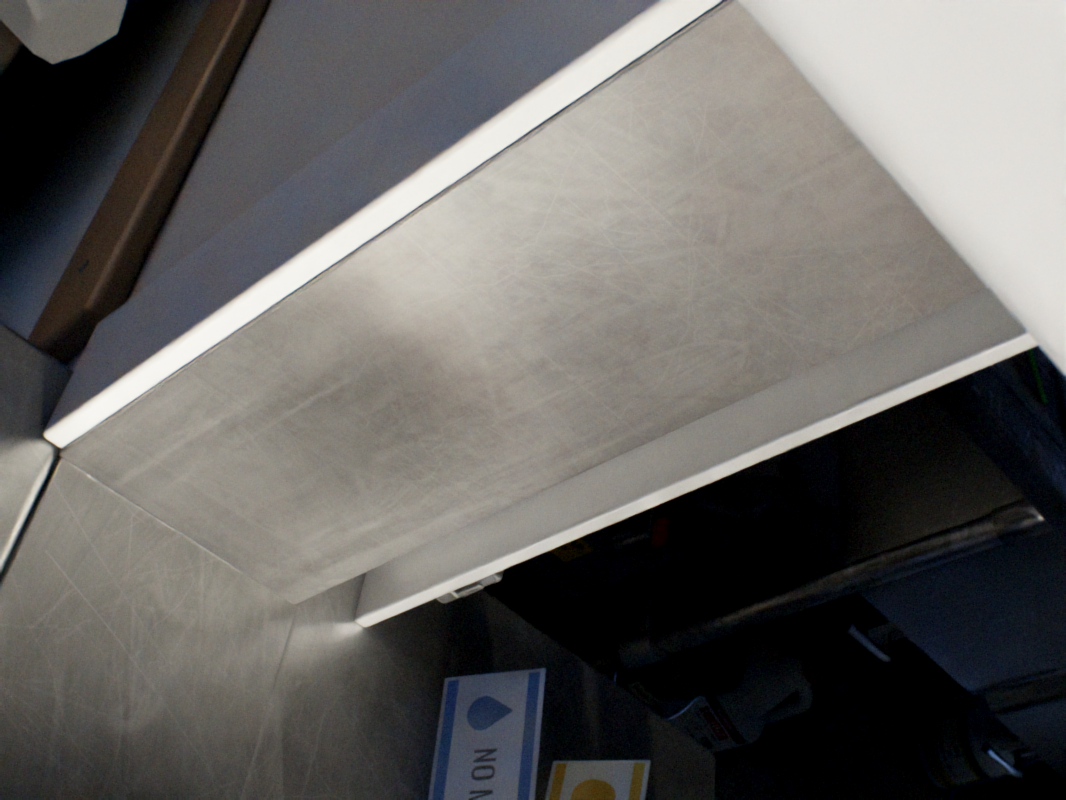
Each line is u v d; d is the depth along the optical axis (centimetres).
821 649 240.6
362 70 54.5
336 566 55.3
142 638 51.6
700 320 41.6
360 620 60.3
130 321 51.8
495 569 55.7
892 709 252.8
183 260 51.5
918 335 45.0
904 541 178.1
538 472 48.6
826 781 267.6
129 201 64.1
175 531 54.8
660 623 210.7
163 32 98.8
